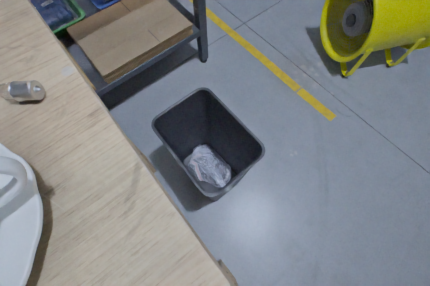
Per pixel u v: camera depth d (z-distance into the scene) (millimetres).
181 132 808
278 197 926
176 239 139
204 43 1091
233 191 940
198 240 139
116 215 145
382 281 803
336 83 1144
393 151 995
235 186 948
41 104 180
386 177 950
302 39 1267
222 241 865
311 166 975
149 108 1107
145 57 922
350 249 845
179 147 885
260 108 1094
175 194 940
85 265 134
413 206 902
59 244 139
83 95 182
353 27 1006
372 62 1192
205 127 895
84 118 174
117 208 147
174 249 136
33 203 131
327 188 937
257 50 1240
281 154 1000
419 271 813
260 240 864
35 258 136
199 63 1212
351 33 1011
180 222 142
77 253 136
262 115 1079
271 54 1227
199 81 1165
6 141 167
